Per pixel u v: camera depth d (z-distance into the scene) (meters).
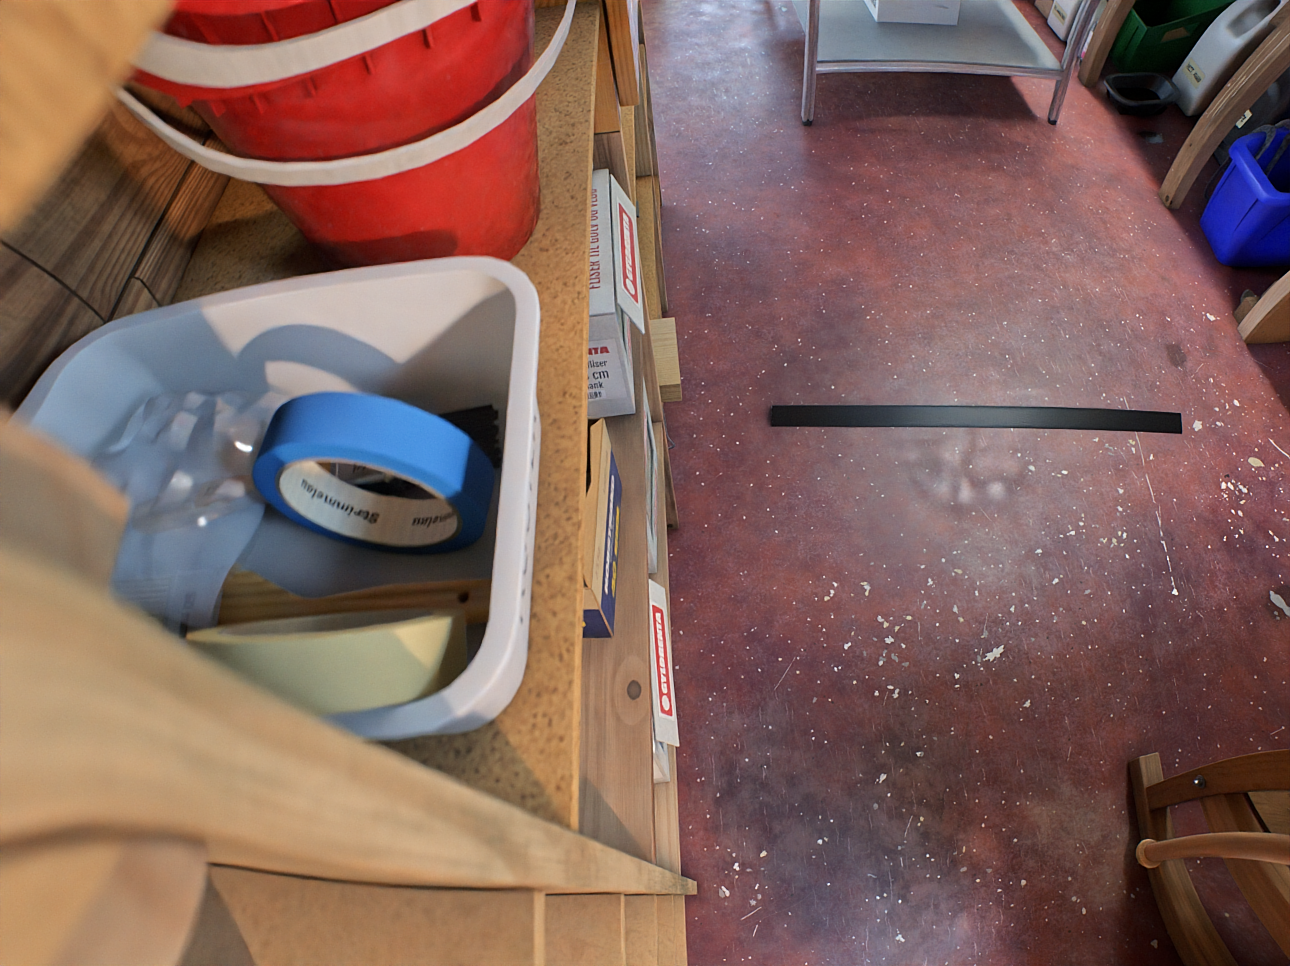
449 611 0.288
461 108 0.338
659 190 2.044
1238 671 1.313
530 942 0.221
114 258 0.415
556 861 0.248
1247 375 1.669
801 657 1.415
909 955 1.143
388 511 0.352
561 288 0.442
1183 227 1.948
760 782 1.309
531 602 0.341
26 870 0.059
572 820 0.294
